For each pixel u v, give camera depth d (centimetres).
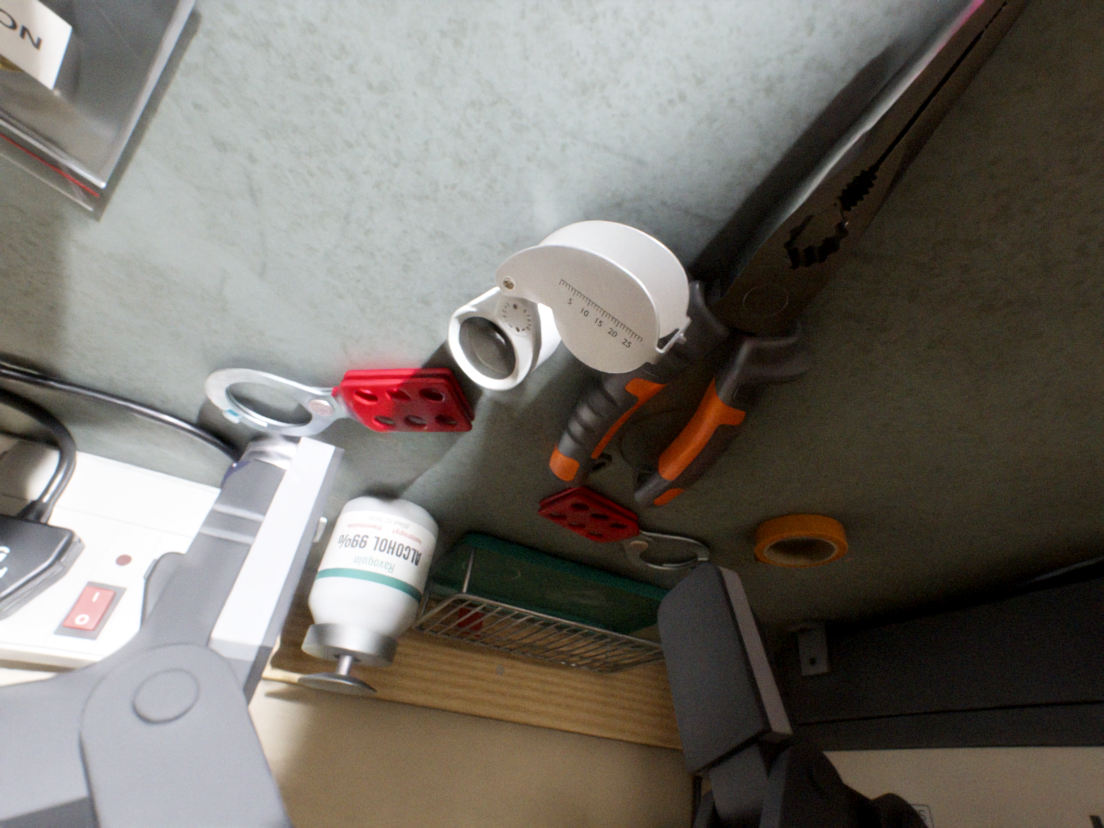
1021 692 32.6
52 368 26.9
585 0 12.6
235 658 6.6
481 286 19.9
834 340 20.3
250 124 15.8
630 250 16.6
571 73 13.8
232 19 13.7
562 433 24.3
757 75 13.5
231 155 16.6
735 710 10.2
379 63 14.1
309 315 22.0
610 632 39.2
